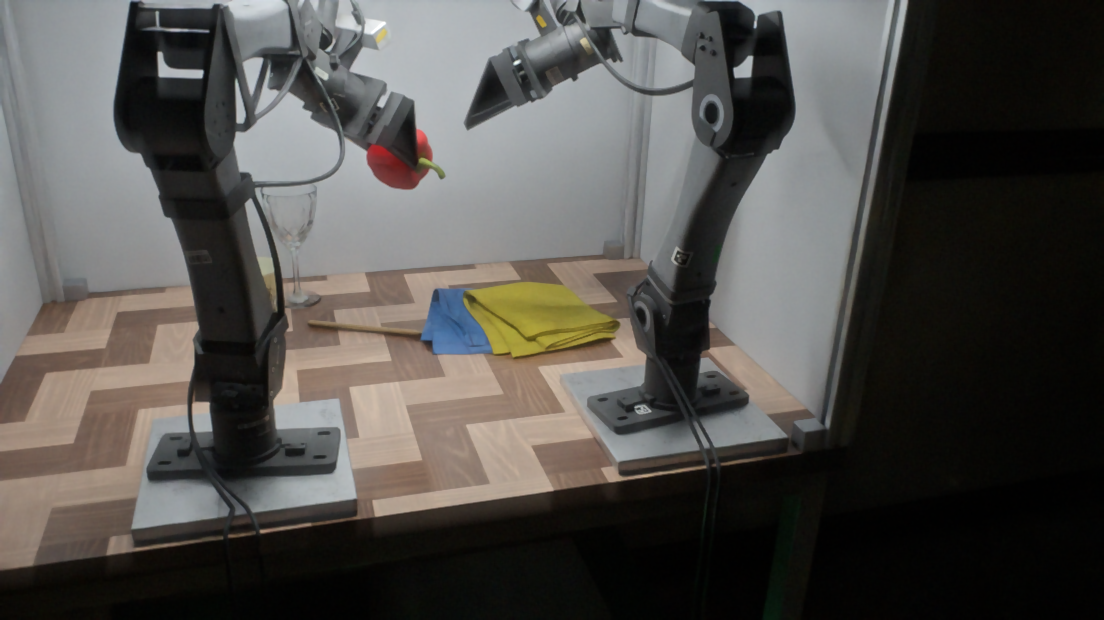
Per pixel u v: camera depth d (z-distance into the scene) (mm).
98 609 1645
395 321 1307
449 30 1365
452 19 1360
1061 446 2232
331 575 1761
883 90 875
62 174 1290
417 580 1397
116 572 826
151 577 850
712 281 1000
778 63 862
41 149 1269
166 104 714
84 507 880
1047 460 2238
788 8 1066
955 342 1986
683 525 1973
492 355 1215
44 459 954
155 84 722
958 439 2114
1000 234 1898
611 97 1482
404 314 1331
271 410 918
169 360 1172
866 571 2053
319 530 870
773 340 1168
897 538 2169
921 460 2106
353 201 1428
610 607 1596
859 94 952
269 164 1368
